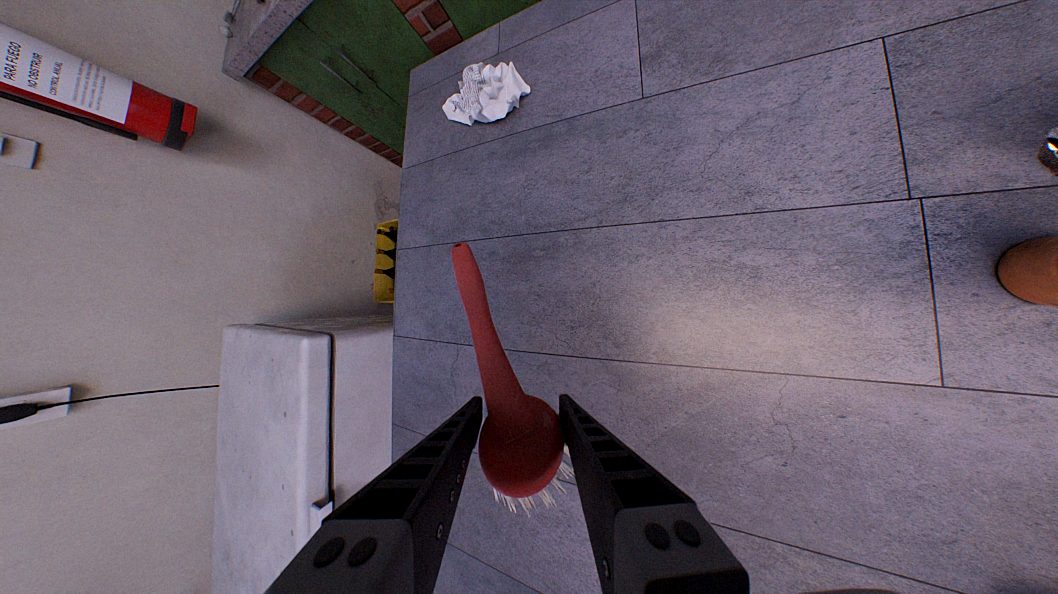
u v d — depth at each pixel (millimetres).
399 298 486
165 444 612
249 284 795
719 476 258
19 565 433
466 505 390
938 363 198
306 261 964
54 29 484
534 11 405
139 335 585
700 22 297
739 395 257
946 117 204
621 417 305
